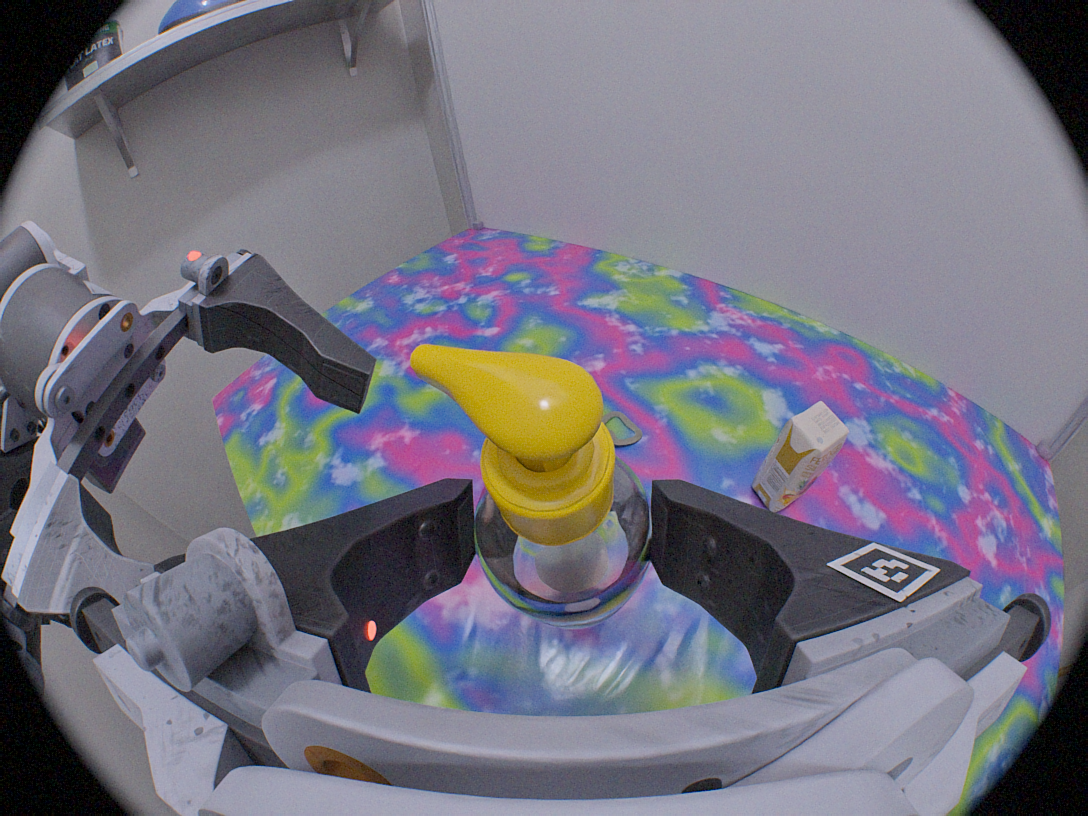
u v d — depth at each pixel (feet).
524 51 1.449
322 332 0.405
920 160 0.727
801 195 1.199
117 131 0.886
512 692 0.713
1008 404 0.860
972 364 0.966
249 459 1.301
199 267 0.310
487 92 1.780
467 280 2.065
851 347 1.364
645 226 1.845
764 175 1.254
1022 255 0.553
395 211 3.441
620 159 1.652
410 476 1.175
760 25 0.783
